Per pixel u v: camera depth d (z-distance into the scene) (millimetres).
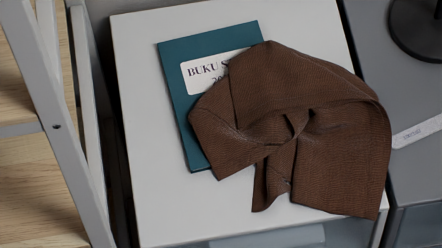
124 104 1457
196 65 1469
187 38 1491
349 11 1517
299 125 1380
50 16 1039
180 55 1478
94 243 1269
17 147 1341
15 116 972
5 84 989
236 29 1495
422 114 1431
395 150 1407
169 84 1456
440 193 1374
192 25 1516
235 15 1521
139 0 1535
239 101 1420
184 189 1391
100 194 1318
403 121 1427
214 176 1399
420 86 1453
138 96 1462
